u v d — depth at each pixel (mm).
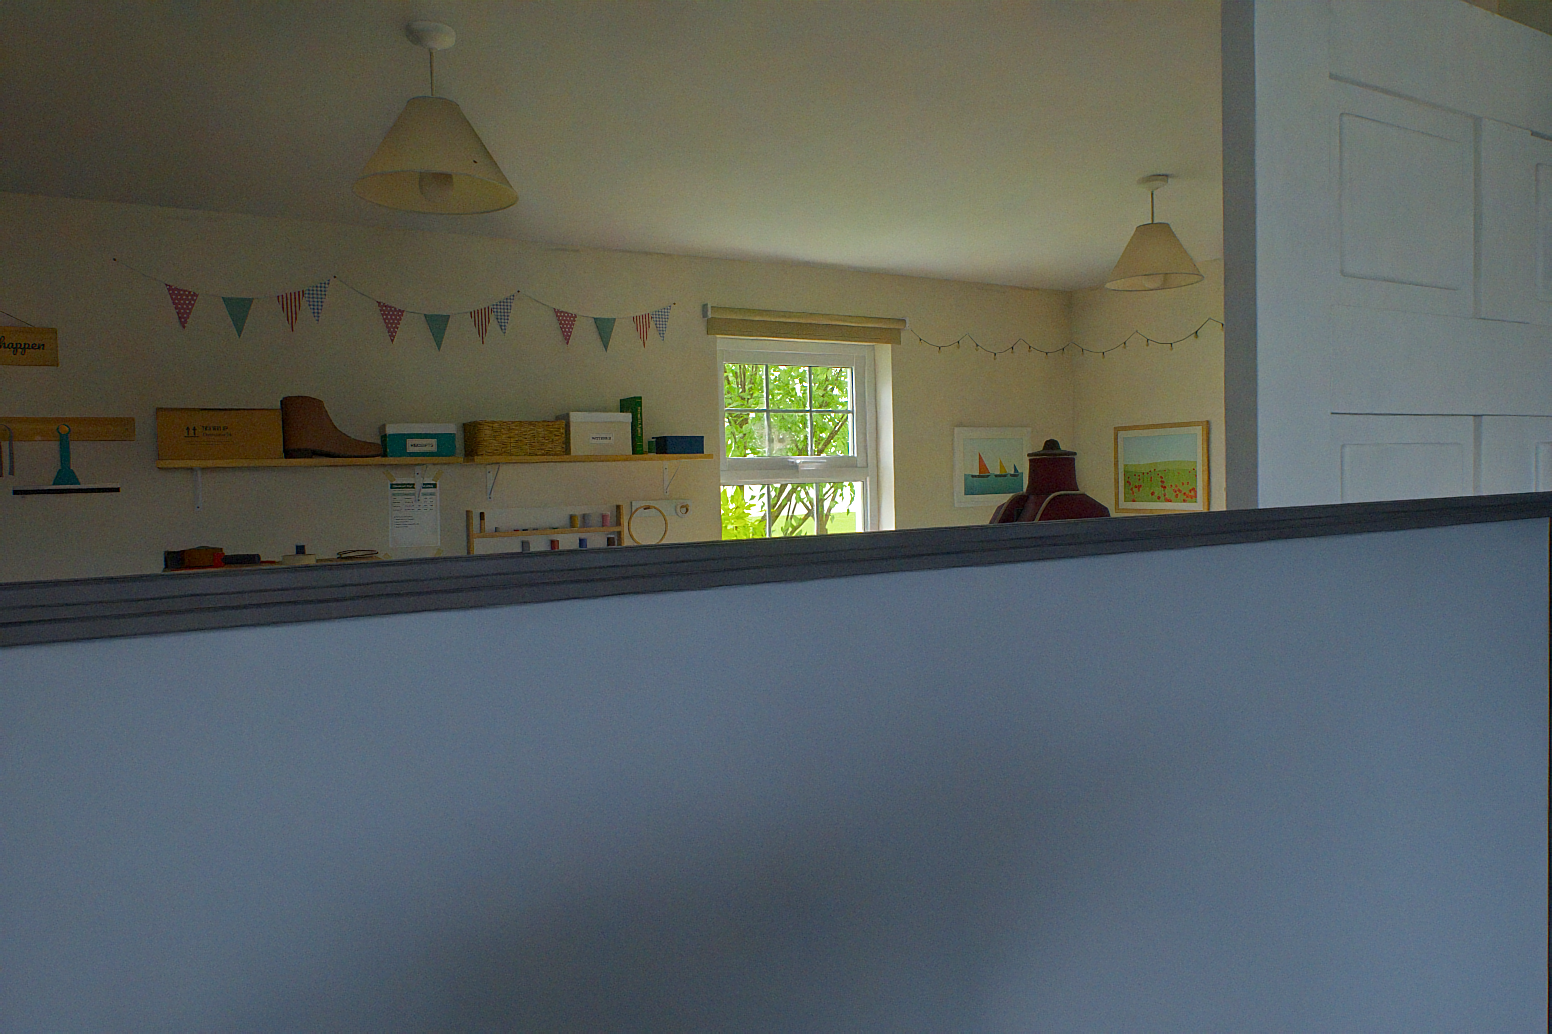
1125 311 4674
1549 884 902
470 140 1888
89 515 3012
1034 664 597
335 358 3334
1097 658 622
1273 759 709
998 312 4731
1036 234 3740
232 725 393
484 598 420
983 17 1934
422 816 429
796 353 4359
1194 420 4376
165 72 2095
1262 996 708
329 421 3128
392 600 402
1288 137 897
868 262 4164
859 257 4063
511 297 3609
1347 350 946
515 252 3618
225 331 3177
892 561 521
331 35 1942
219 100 2253
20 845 361
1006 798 588
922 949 561
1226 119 900
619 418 3613
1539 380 1123
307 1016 408
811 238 3715
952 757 568
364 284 3373
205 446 2951
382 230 3398
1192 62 2175
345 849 414
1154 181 3019
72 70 2073
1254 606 695
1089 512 1855
